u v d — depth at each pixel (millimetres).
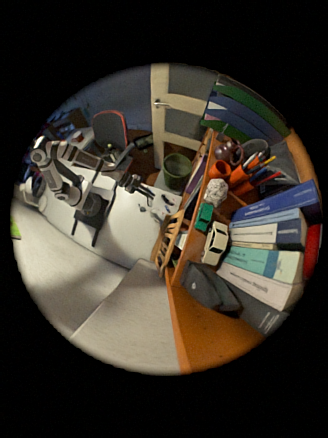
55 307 110
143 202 704
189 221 659
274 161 183
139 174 1522
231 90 125
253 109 152
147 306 220
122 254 642
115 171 364
